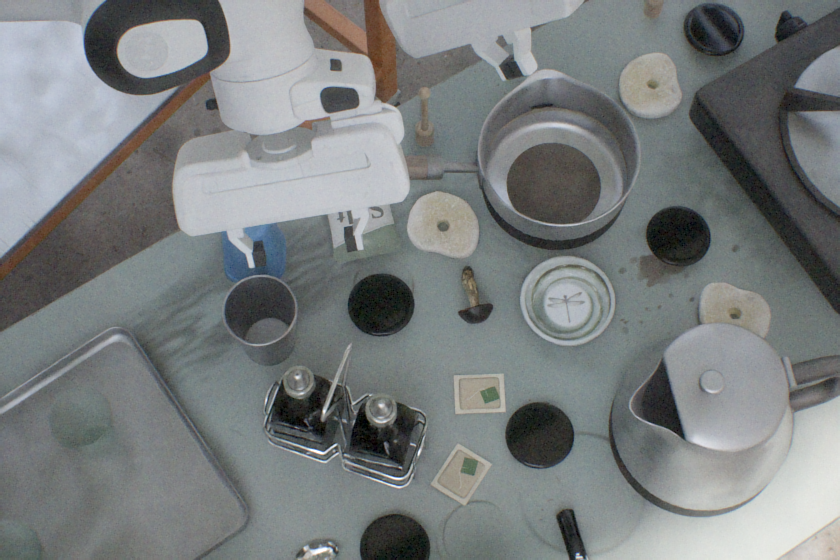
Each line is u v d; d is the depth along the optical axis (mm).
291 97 1233
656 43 1696
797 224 1538
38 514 1504
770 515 1501
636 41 1697
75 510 1506
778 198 1548
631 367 1498
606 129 1620
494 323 1578
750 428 1369
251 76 1219
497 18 1333
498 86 1677
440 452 1528
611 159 1638
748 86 1591
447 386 1553
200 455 1526
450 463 1517
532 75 1585
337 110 1249
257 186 1301
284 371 1560
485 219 1620
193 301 1589
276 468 1524
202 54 1186
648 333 1572
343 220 1603
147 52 1175
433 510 1507
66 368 1559
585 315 1571
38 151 1798
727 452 1367
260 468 1524
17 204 1773
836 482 1513
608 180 1631
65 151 1797
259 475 1521
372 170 1299
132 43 1170
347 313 1583
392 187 1308
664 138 1653
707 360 1391
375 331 1559
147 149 2490
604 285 1571
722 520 1500
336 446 1531
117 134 1805
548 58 1690
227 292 1592
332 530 1500
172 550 1491
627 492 1512
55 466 1522
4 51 1848
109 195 2461
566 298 1578
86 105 1819
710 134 1606
